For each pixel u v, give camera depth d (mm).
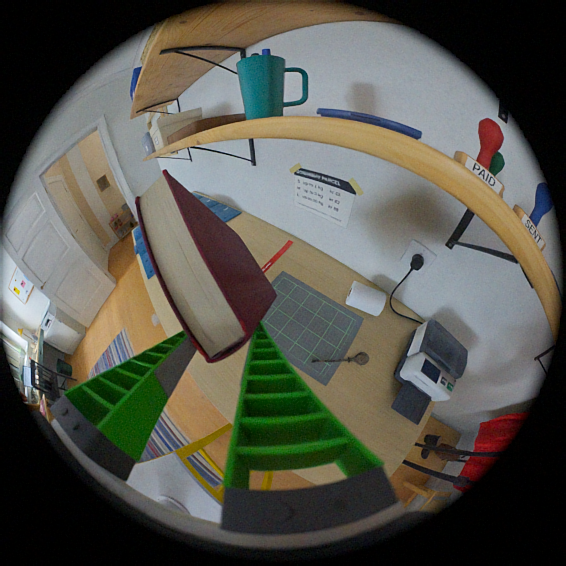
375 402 283
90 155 863
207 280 88
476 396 225
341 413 281
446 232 227
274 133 105
